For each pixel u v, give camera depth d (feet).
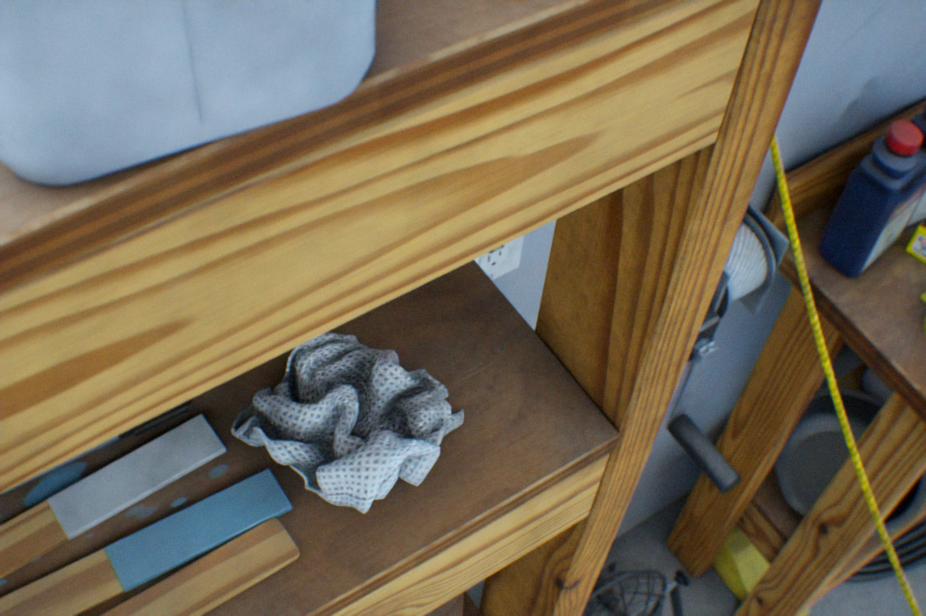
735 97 1.395
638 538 6.800
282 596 1.848
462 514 1.957
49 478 1.947
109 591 1.818
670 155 1.400
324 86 0.913
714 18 1.226
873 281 4.282
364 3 0.878
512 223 1.298
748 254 3.659
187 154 0.915
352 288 1.203
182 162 0.914
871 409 6.073
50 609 1.791
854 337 4.193
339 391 1.977
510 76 1.094
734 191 1.584
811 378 4.817
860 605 6.578
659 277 1.733
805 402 5.046
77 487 1.928
